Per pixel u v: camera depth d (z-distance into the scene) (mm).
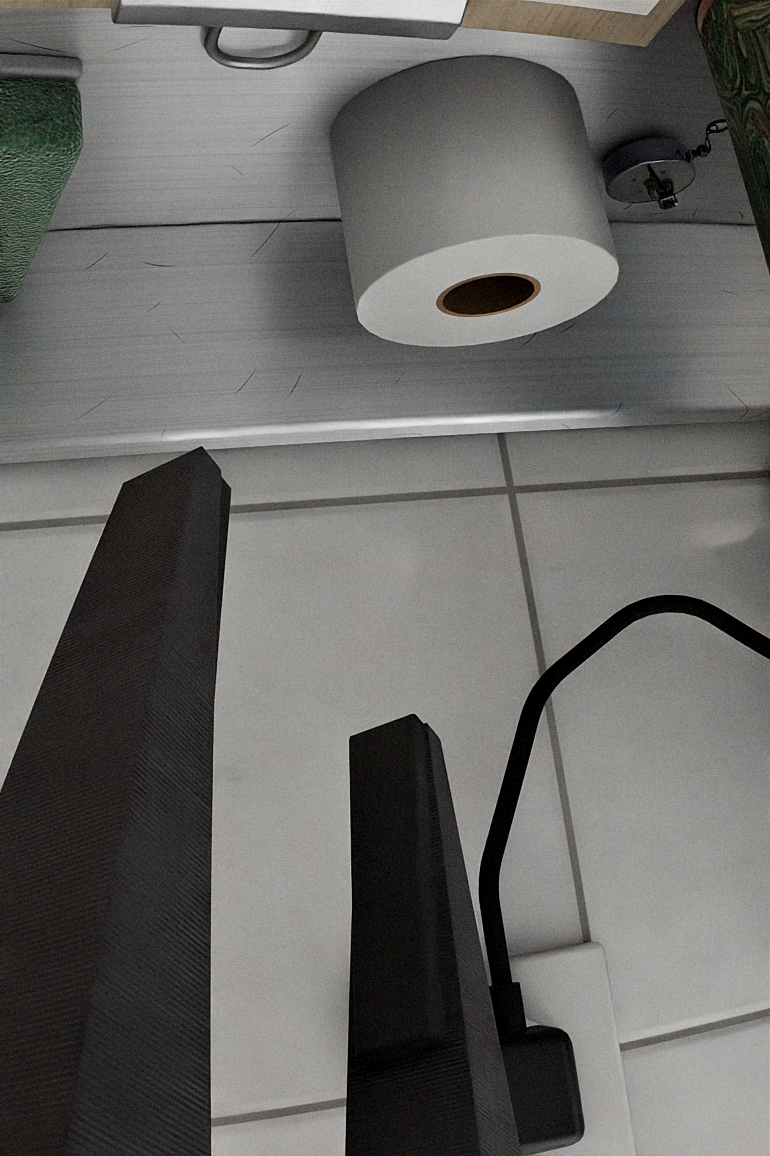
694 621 494
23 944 63
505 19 364
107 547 93
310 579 461
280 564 460
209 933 70
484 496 485
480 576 477
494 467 489
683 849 470
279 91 391
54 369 437
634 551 494
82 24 341
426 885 106
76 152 350
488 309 424
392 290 397
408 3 333
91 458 452
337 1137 415
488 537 481
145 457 457
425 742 119
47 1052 56
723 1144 445
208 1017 66
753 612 501
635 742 476
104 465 453
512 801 434
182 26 350
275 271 466
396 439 482
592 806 466
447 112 382
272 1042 418
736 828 477
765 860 477
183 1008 65
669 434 511
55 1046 57
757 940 468
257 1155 407
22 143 341
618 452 503
